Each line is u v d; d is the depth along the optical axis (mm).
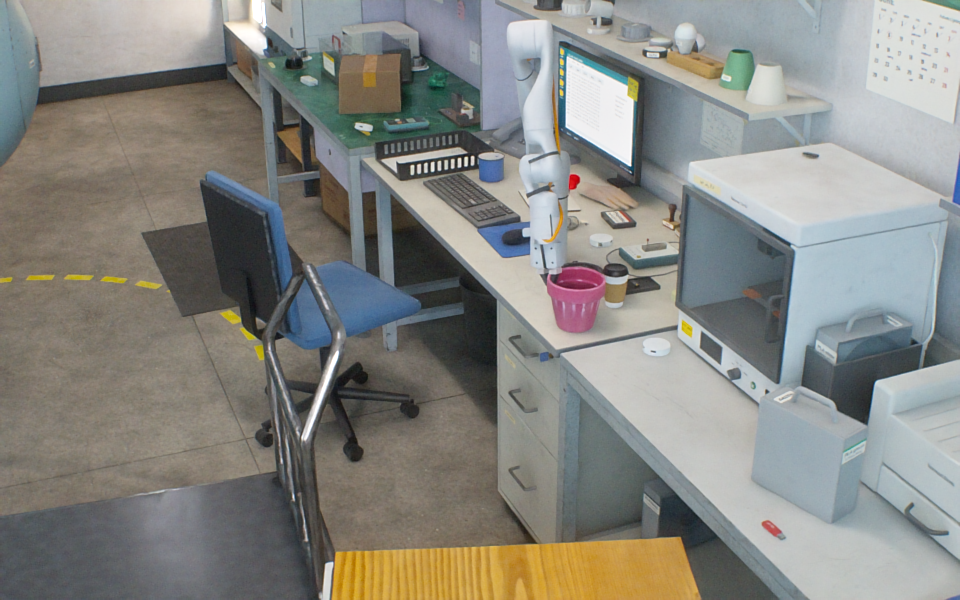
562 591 1962
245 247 3488
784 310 2369
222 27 7950
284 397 2735
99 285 5009
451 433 3897
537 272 2910
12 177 6338
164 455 3796
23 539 2904
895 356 2404
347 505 3536
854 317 2379
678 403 2580
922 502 2101
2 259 5293
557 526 3012
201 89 7877
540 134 2820
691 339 2769
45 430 3937
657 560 2031
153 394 4154
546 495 3130
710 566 2916
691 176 2636
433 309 4445
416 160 4072
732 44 3210
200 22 7879
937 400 2191
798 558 2077
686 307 2748
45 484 3642
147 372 4301
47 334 4593
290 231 5522
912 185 2492
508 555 2054
